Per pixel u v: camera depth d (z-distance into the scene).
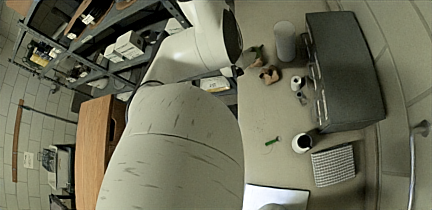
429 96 0.205
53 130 1.816
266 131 0.766
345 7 0.629
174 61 0.311
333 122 0.471
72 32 0.813
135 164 0.088
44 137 1.652
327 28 0.555
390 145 0.396
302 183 0.643
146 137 0.102
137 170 0.085
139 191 0.077
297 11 0.876
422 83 0.230
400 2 0.242
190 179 0.087
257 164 0.737
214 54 0.296
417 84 0.252
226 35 0.284
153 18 1.234
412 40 0.242
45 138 1.665
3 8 0.618
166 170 0.087
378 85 0.434
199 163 0.096
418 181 0.215
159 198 0.076
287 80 0.795
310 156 0.665
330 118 0.478
